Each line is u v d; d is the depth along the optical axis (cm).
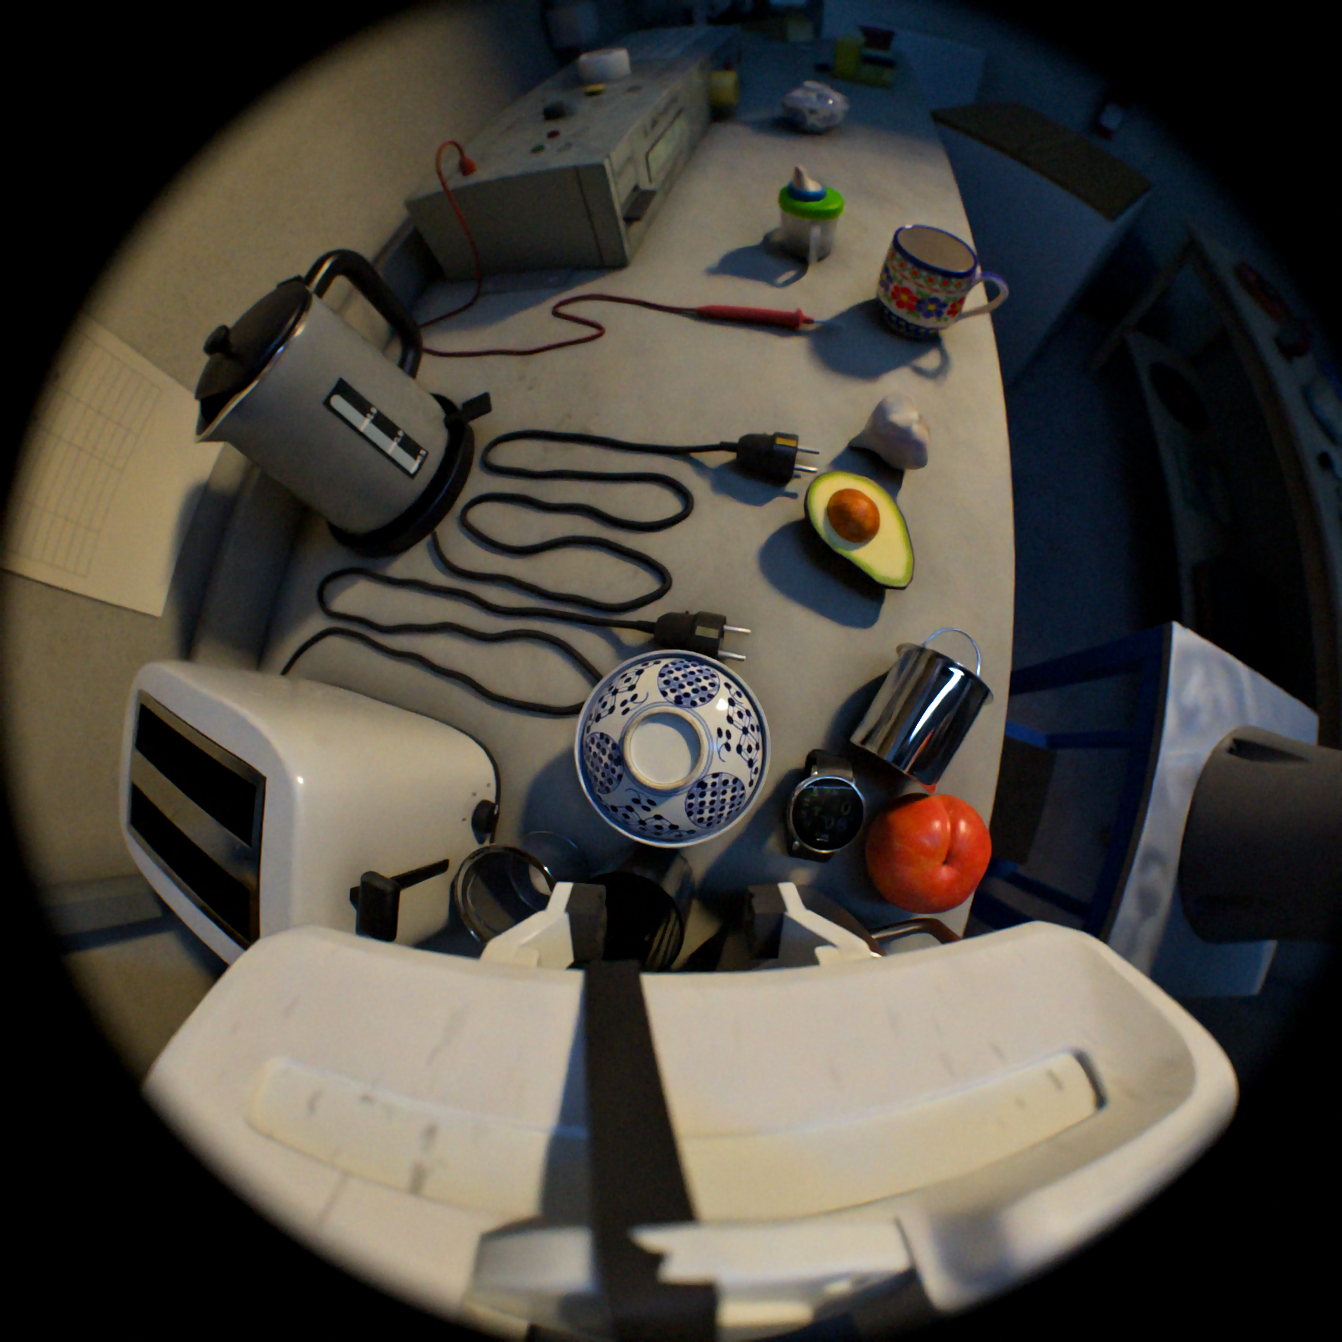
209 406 20.6
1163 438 97.6
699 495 37.4
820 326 40.1
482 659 36.3
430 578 38.1
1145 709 34.7
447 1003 6.7
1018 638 120.7
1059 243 78.4
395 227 39.3
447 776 27.0
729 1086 5.6
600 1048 5.8
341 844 17.7
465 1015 6.5
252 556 35.4
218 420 18.7
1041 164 63.6
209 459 28.9
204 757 22.5
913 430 31.4
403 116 29.3
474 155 33.6
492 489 39.2
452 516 39.1
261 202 21.2
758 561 36.1
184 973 26.5
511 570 37.5
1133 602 119.0
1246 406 82.3
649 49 40.6
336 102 20.4
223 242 20.0
